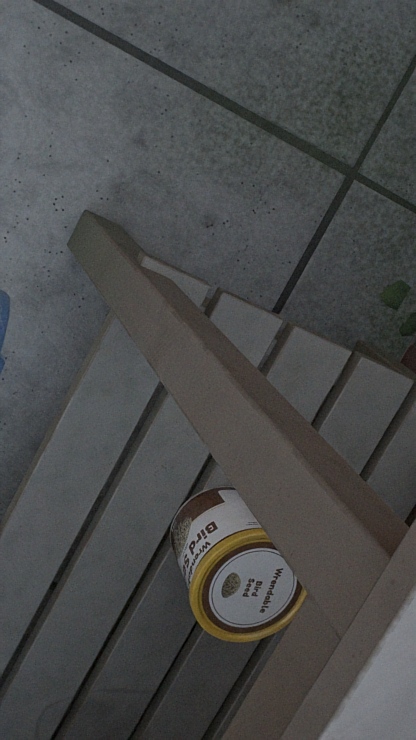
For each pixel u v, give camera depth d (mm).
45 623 960
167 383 683
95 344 877
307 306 1164
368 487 512
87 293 1079
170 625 1006
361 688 380
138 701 1030
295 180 1102
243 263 1120
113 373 884
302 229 1127
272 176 1092
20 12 953
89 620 974
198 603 870
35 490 904
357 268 1165
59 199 1031
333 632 445
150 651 1011
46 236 1042
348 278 1166
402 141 1121
